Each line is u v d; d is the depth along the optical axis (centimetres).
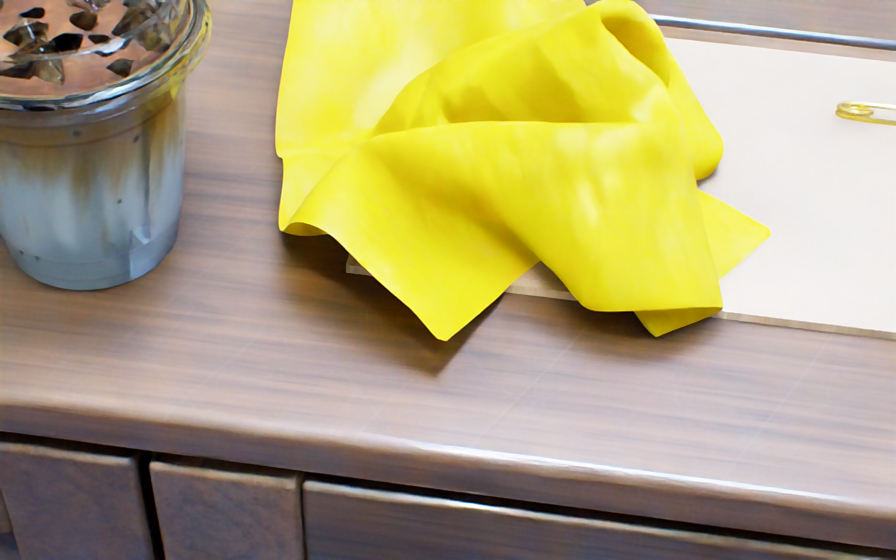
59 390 52.2
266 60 66.2
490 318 55.4
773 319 55.4
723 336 55.1
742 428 52.0
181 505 54.8
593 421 52.0
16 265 56.5
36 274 55.6
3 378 52.5
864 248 58.1
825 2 70.9
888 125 63.7
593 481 50.6
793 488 50.2
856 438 51.8
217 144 62.0
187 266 56.8
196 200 59.5
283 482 53.2
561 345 54.5
